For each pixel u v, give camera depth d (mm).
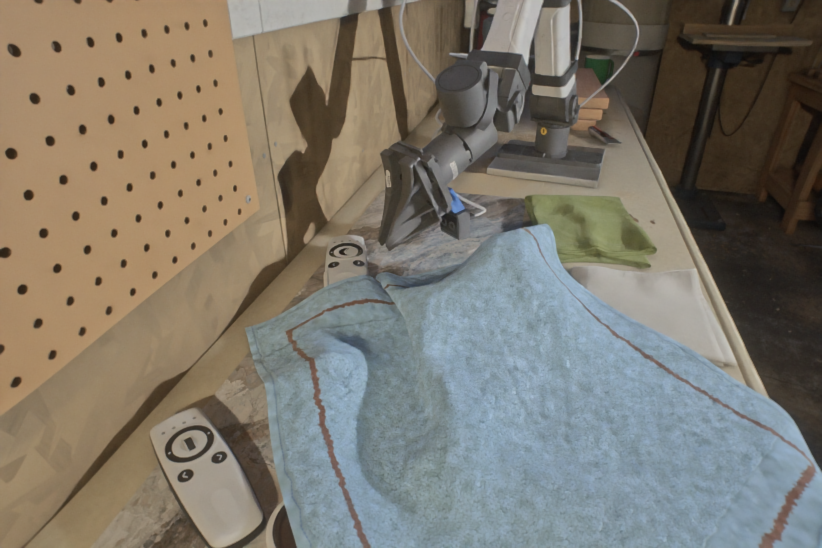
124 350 416
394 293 559
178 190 423
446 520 355
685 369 491
